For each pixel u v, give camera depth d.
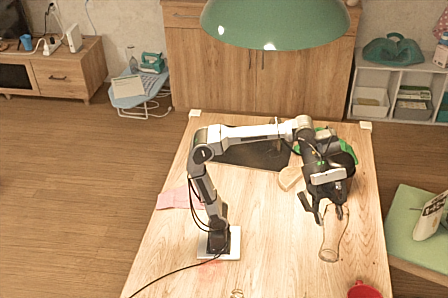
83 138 3.192
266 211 1.649
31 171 2.929
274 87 3.117
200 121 2.096
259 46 0.982
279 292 1.386
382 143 3.079
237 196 1.712
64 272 2.314
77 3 3.405
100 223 2.569
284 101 3.173
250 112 3.335
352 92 3.173
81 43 3.358
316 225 1.592
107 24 3.474
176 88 3.247
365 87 3.422
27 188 2.806
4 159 3.030
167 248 1.527
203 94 3.242
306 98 3.131
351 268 1.449
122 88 3.315
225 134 1.235
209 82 3.173
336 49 2.877
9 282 2.274
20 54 3.285
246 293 1.386
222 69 3.093
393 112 3.277
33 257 2.392
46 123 3.344
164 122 3.323
